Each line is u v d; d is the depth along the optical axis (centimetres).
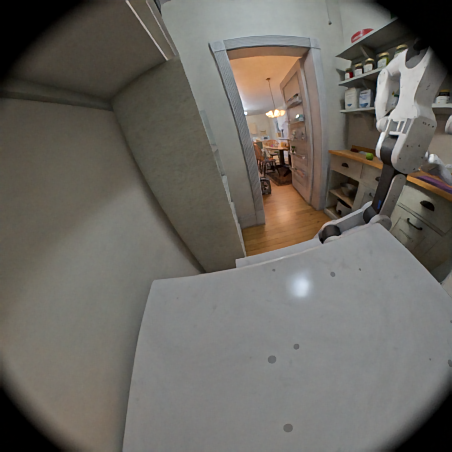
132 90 17.7
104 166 23.5
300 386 7.2
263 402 6.9
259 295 21.0
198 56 37.9
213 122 84.4
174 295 25.4
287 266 23.7
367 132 53.0
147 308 23.6
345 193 100.4
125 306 23.6
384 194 31.3
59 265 10.2
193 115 28.8
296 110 100.5
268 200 206.2
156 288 28.0
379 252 15.7
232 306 20.8
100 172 22.3
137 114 24.3
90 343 10.1
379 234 18.3
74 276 12.9
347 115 62.3
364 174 60.2
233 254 76.5
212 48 32.7
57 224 10.8
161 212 55.1
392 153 18.4
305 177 155.3
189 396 8.6
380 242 16.9
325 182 122.4
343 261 19.1
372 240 18.5
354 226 61.4
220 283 25.3
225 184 93.2
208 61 42.3
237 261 30.8
